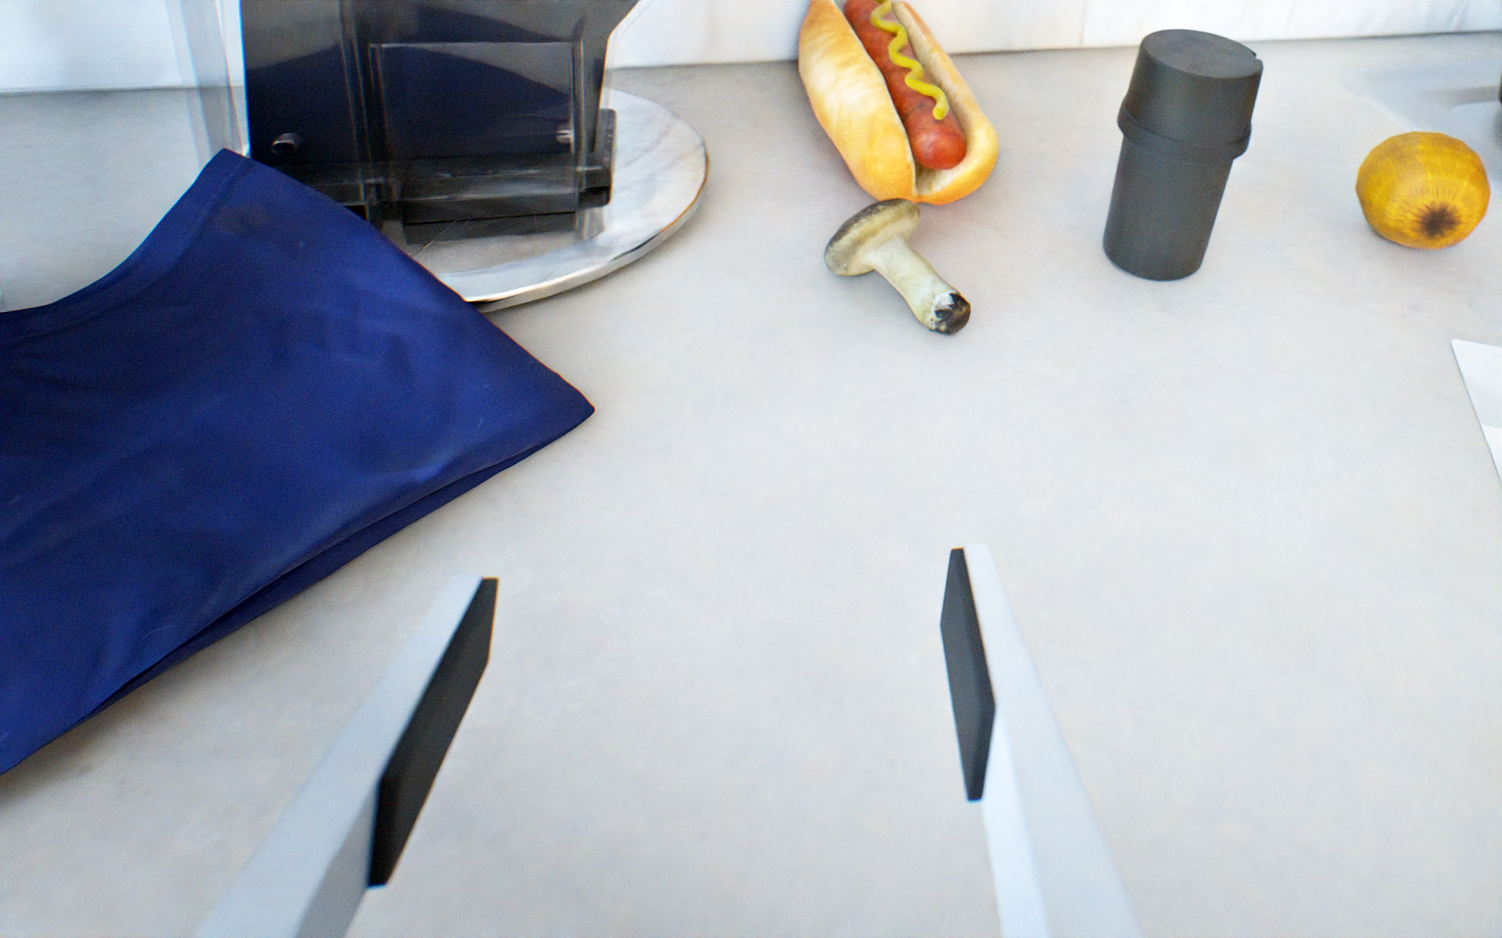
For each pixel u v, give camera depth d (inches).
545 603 8.70
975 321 13.19
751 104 17.57
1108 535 10.39
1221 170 14.12
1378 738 8.87
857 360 12.13
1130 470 11.26
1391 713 9.11
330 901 3.61
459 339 10.76
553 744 7.69
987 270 14.27
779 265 13.56
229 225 10.95
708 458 10.42
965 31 20.83
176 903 6.46
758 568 9.36
